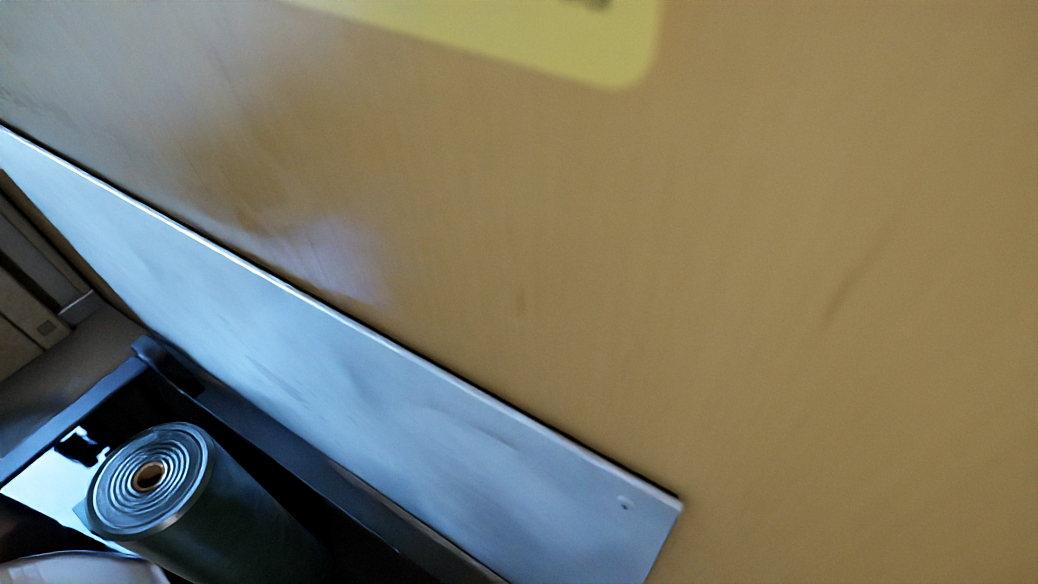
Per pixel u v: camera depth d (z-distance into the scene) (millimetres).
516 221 113
